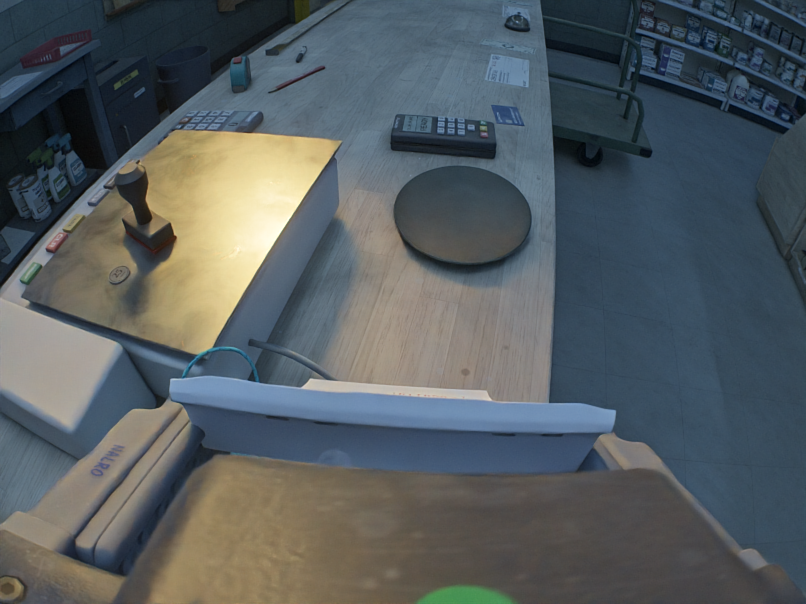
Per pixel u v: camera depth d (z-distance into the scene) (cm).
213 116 84.4
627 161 259.6
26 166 191.0
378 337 52.5
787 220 199.1
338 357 50.6
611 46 381.4
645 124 300.0
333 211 63.2
